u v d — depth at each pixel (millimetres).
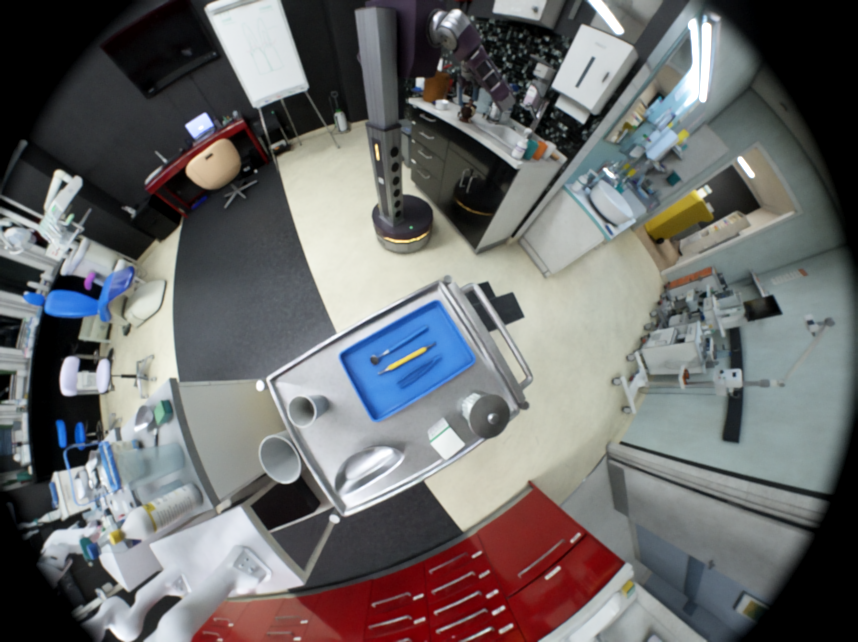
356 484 315
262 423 613
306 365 376
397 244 1257
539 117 544
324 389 369
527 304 1398
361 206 1491
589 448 1169
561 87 338
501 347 1298
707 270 1001
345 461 312
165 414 253
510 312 945
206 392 419
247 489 777
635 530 864
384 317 414
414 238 1222
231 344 1123
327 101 1419
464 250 1455
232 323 1159
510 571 517
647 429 948
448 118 675
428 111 727
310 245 1361
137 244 947
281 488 746
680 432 656
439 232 1477
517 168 619
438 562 754
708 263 1024
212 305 1169
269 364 1129
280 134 1509
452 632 302
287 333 1191
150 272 1146
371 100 415
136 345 940
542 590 348
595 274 1591
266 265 1293
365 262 1358
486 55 230
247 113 995
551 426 1196
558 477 1102
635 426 1080
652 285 1772
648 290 1720
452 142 814
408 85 1008
